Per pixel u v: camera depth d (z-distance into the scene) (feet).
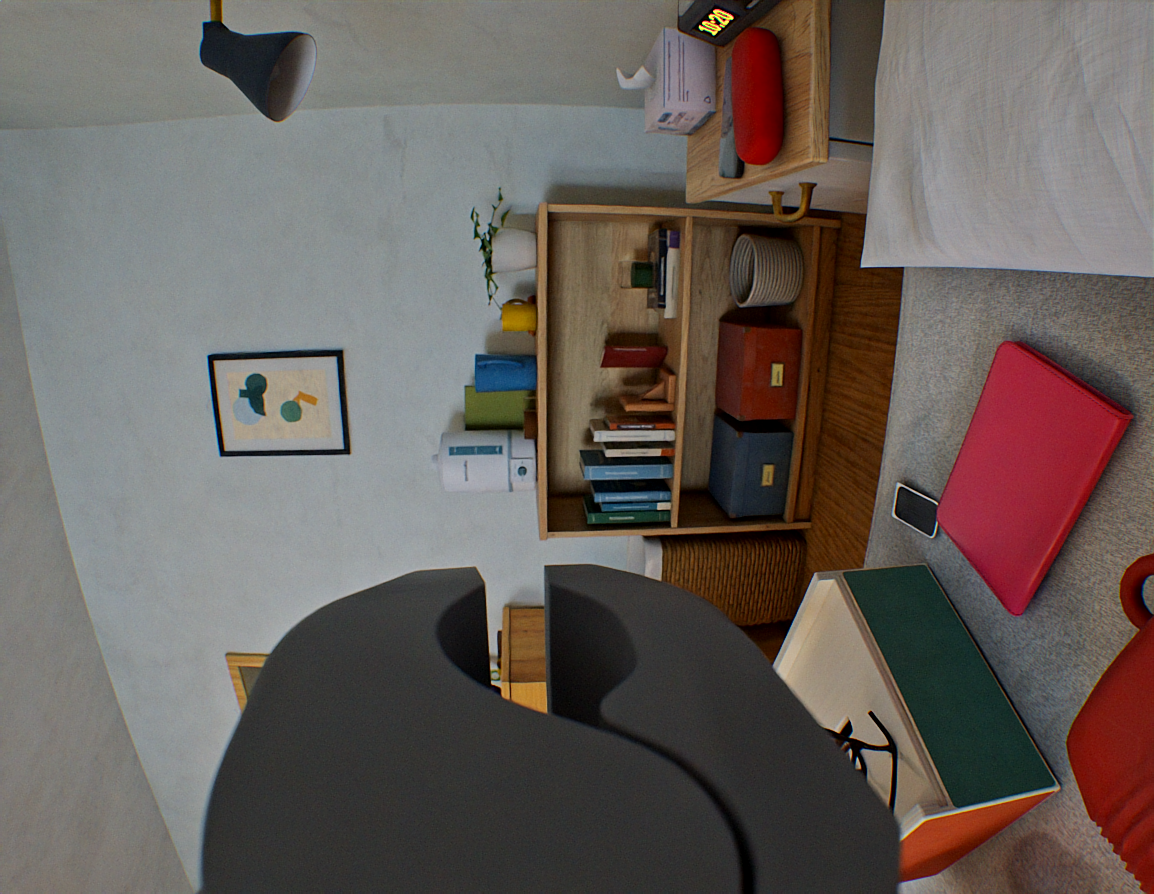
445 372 6.341
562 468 6.679
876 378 4.890
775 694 0.237
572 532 5.859
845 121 1.711
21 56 3.474
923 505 1.427
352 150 5.605
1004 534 1.106
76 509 6.255
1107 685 0.695
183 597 6.709
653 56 2.613
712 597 6.221
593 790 0.183
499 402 6.101
